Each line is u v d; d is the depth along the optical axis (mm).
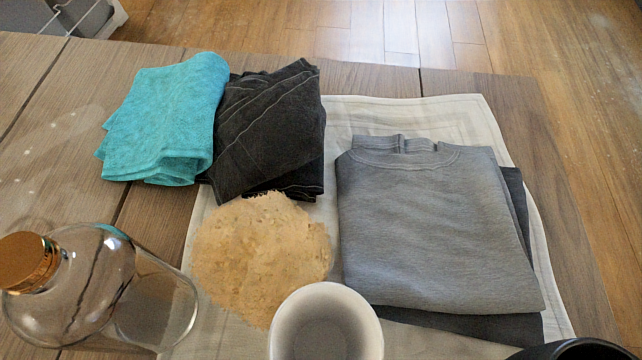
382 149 426
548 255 374
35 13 1341
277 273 268
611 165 1419
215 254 307
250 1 1886
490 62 1708
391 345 324
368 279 322
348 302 265
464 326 321
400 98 484
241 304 267
